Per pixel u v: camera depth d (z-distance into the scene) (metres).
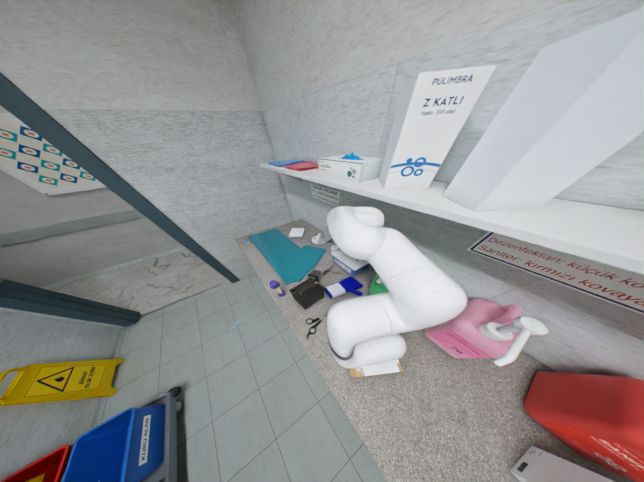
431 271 0.185
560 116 0.167
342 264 0.839
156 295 1.739
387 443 0.382
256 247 1.092
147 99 0.701
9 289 0.909
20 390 0.768
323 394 1.013
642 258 0.164
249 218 1.381
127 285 1.884
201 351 1.254
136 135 0.752
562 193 0.294
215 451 0.848
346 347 0.233
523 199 0.250
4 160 1.199
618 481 0.328
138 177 0.850
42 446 0.773
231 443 0.868
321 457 0.816
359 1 0.359
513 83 0.270
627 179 0.242
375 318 0.219
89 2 0.518
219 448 0.856
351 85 0.472
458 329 0.425
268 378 1.094
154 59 0.645
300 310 0.683
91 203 1.601
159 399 0.938
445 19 0.286
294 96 0.671
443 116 0.277
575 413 0.333
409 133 0.303
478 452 0.365
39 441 0.774
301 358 1.182
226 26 0.681
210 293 1.726
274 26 0.559
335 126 0.596
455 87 0.248
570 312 0.379
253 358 1.197
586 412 0.323
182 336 1.358
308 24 0.469
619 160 0.239
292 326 0.628
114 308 1.357
